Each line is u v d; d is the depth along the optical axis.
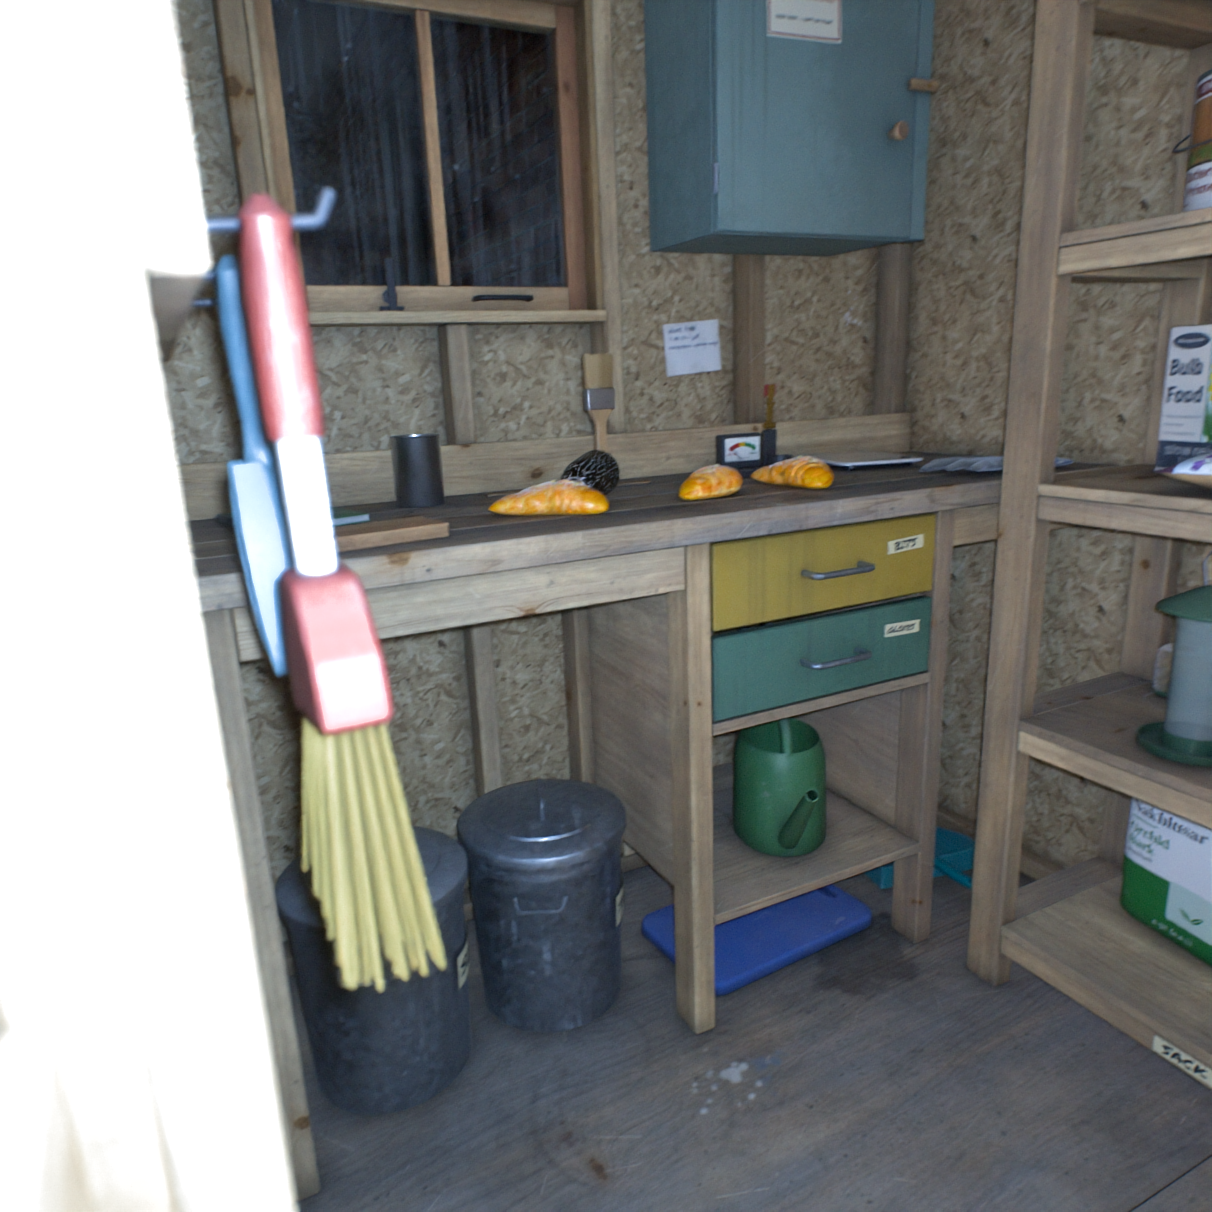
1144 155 1.442
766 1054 1.379
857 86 1.490
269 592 0.609
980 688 1.911
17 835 0.253
